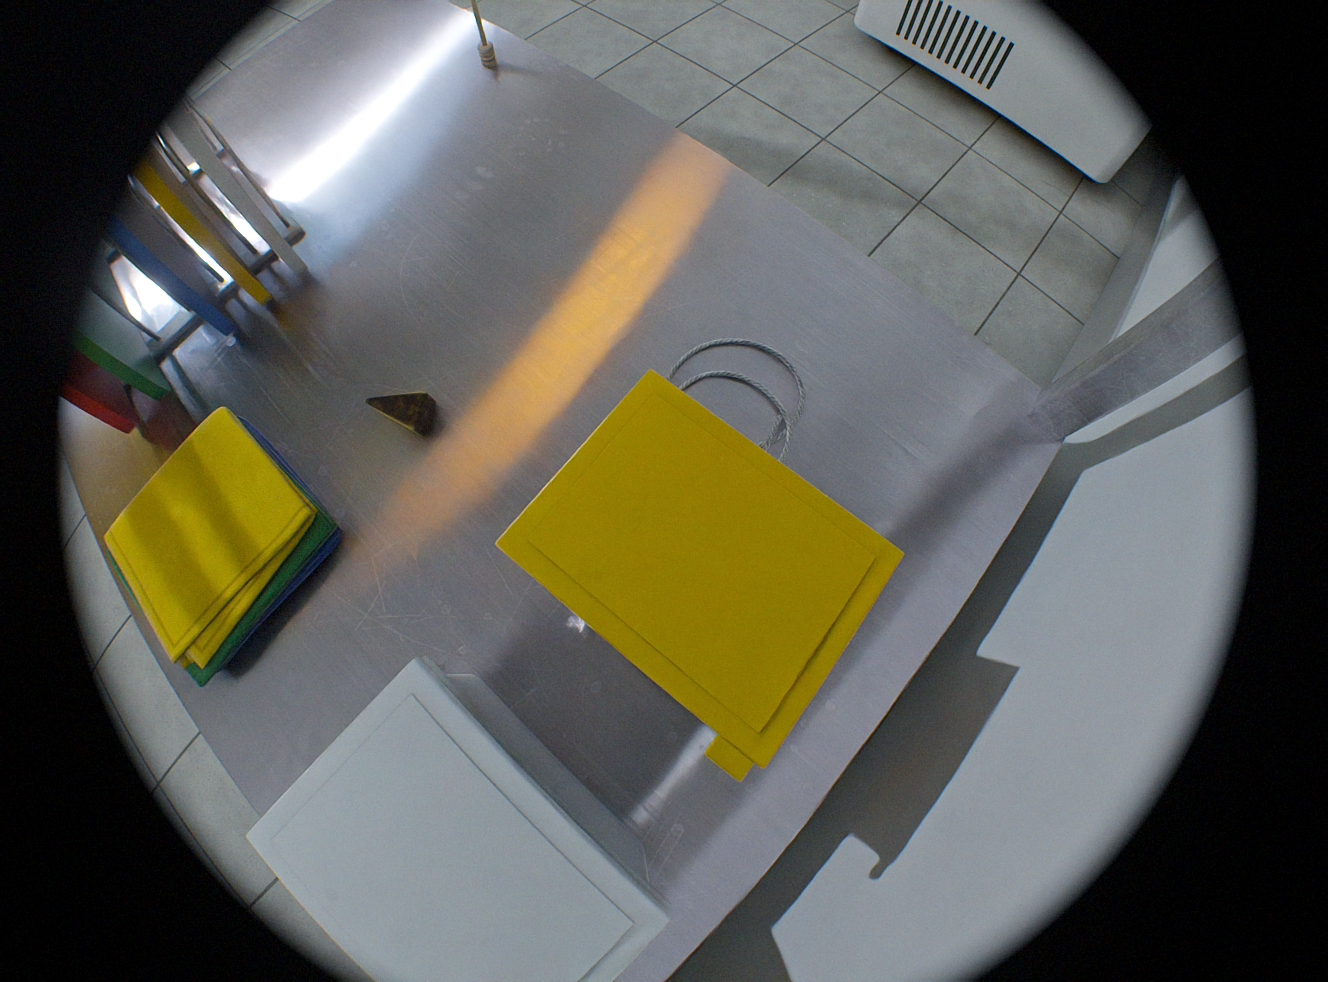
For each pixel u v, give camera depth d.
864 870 0.323
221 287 0.487
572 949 0.248
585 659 0.395
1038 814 0.237
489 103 0.578
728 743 0.285
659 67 0.914
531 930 0.250
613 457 0.333
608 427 0.341
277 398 0.458
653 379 0.352
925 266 0.781
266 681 0.383
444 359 0.472
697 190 0.537
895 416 0.461
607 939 0.250
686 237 0.518
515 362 0.472
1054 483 0.507
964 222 0.812
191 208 0.401
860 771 0.433
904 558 0.422
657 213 0.527
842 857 0.356
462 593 0.408
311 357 0.471
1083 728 0.254
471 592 0.409
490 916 0.252
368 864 0.258
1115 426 0.464
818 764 0.374
